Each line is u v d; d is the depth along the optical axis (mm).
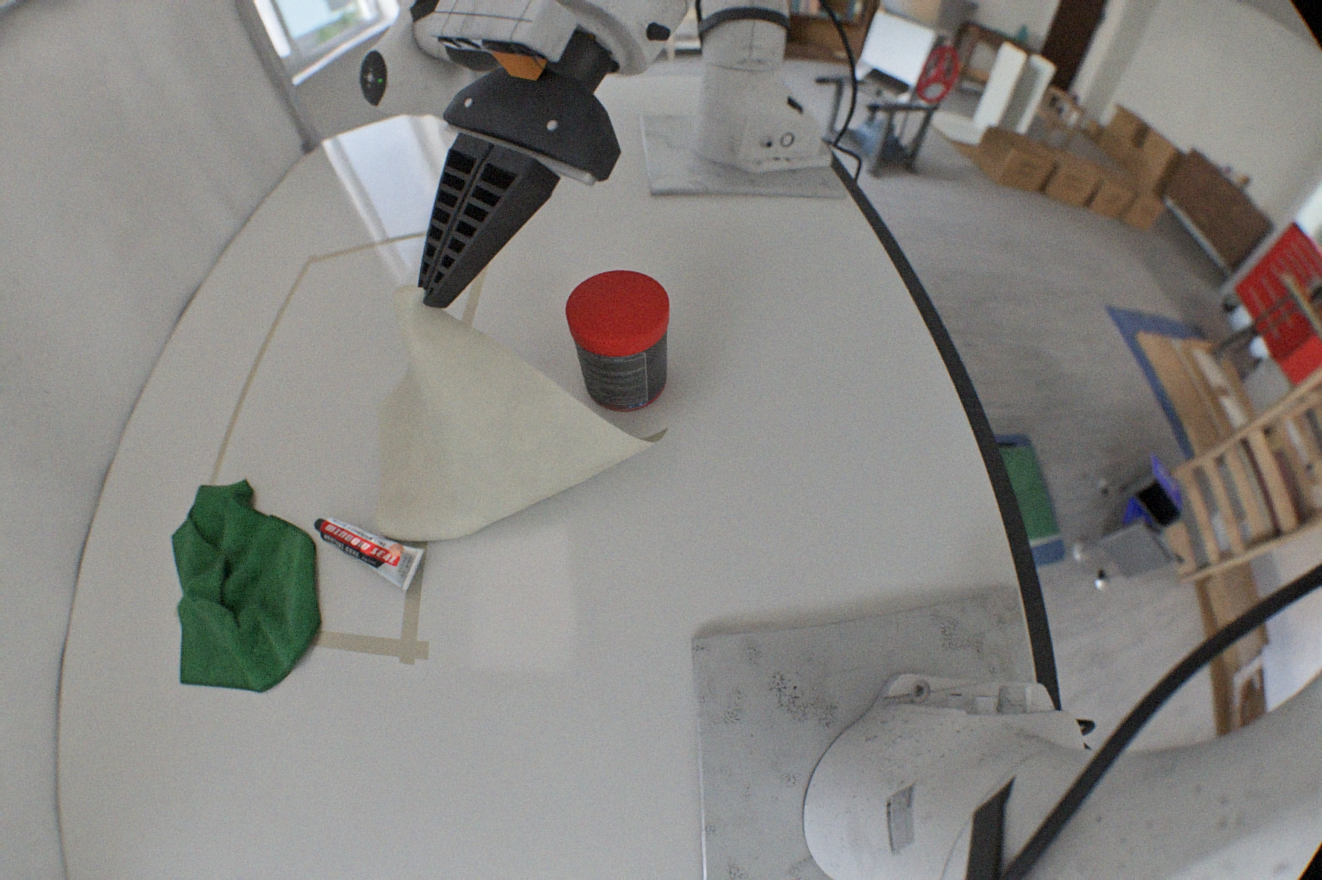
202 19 365
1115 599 905
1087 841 57
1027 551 299
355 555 310
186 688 263
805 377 387
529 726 267
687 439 364
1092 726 206
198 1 332
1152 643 806
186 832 192
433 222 237
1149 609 861
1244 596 718
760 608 298
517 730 265
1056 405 1250
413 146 692
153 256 451
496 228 228
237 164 592
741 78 446
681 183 529
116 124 293
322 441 382
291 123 712
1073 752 101
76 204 275
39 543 258
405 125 764
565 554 324
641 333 295
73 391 324
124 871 144
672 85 755
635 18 171
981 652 256
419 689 278
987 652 255
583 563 320
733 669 271
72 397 321
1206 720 605
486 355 264
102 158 293
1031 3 2020
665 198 529
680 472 351
